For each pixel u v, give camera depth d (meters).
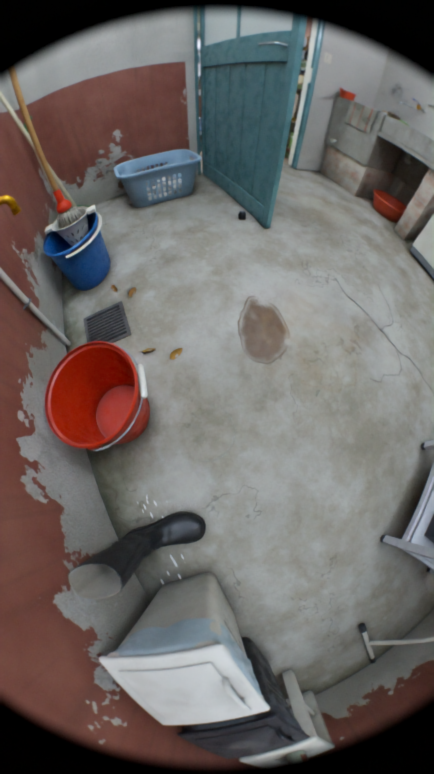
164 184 1.193
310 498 0.675
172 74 0.489
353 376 0.811
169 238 1.044
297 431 0.745
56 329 0.732
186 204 1.167
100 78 0.359
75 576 0.318
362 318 0.902
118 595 0.436
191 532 0.598
